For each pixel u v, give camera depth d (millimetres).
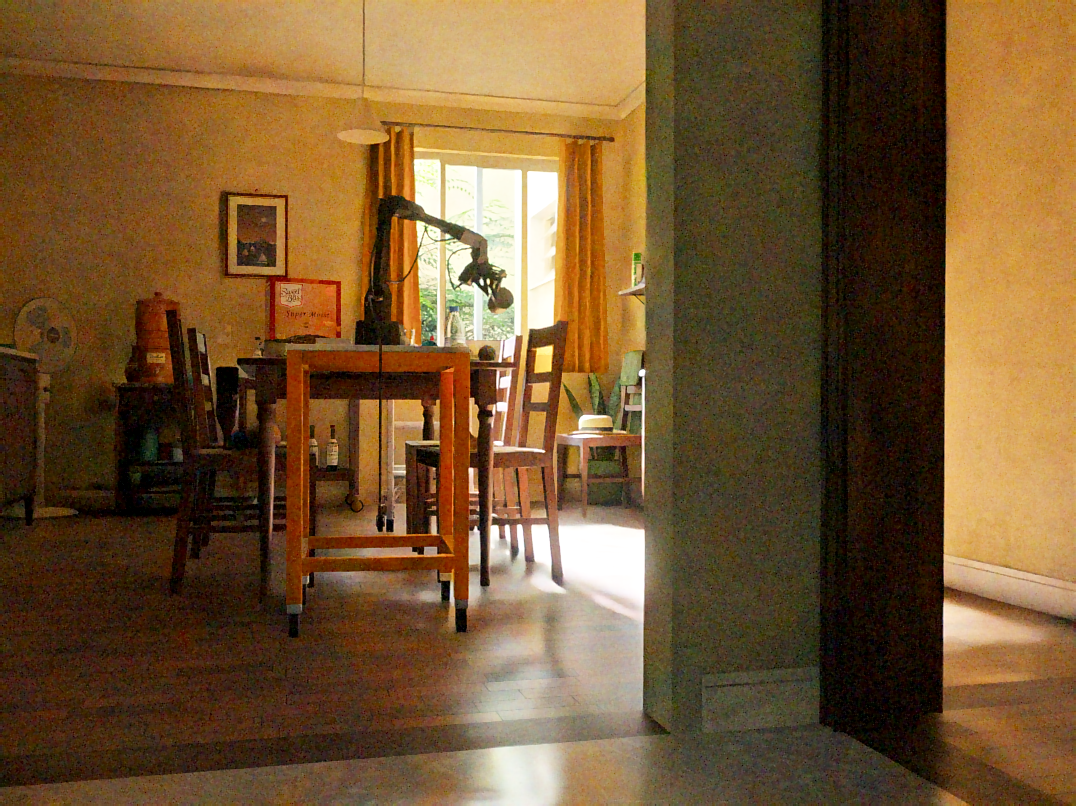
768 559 1892
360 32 5268
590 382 6422
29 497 4933
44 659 2367
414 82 6078
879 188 1856
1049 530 2945
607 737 1824
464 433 2664
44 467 5762
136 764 1674
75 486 5804
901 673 1873
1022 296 3054
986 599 3160
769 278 1890
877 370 1857
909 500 1875
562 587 3355
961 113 3329
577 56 5619
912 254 1874
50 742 1781
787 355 1900
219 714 1950
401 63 5743
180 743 1780
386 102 6235
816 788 1579
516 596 3191
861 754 1736
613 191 6604
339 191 6167
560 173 6405
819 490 1918
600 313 6462
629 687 2152
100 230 5830
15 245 5718
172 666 2310
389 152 6119
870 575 1856
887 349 1862
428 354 2649
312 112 6124
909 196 1872
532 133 6366
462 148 6354
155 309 5479
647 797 1542
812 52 1910
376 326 2662
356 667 2310
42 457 5474
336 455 5972
